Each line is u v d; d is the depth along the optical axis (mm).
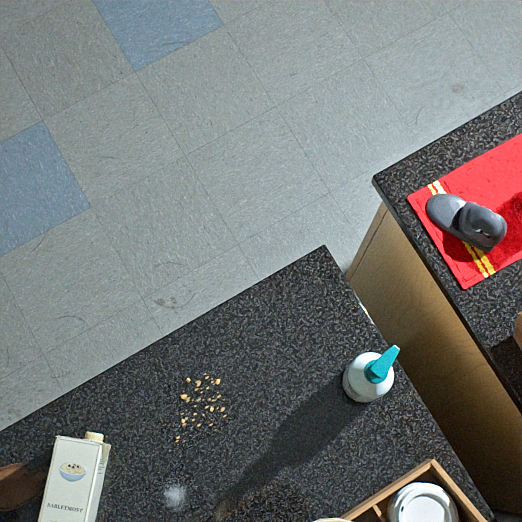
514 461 1499
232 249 2235
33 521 1191
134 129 2317
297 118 2331
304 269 1287
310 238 2245
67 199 2264
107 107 2332
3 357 2156
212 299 2201
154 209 2260
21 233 2239
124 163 2292
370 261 1700
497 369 1257
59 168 2286
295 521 1195
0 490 1200
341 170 2294
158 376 1244
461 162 1334
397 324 1766
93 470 1141
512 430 1415
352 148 2311
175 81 2354
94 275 2213
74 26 2392
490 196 1316
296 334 1262
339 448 1221
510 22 2412
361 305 1274
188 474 1210
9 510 1194
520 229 1303
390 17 2412
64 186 2273
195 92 2346
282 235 2246
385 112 2338
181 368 1247
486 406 1481
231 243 2239
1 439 1219
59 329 2176
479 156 1332
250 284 2212
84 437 1221
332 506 1201
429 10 2419
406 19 2411
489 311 1274
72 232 2241
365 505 1159
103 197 2267
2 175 2279
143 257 2227
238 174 2288
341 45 2388
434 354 1620
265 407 1235
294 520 1196
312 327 1265
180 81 2354
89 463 1143
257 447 1220
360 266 1800
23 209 2256
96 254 2227
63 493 1132
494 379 1362
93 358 2159
